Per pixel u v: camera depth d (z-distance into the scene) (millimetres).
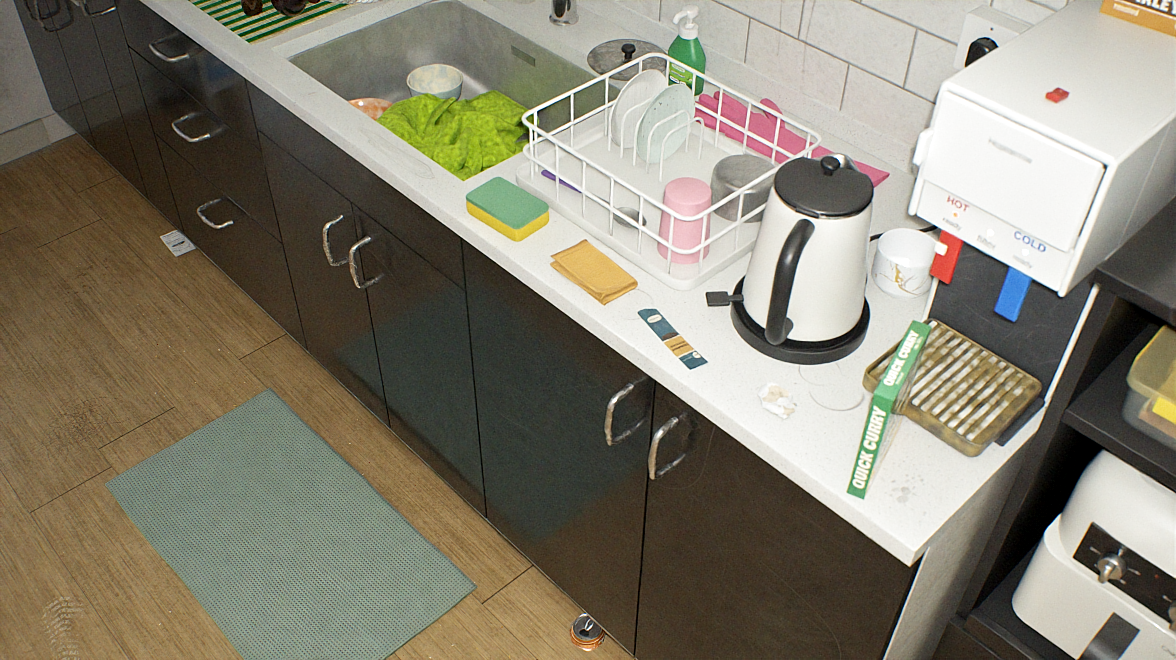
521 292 1590
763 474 1351
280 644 2045
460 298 1750
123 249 2901
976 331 1340
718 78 1880
